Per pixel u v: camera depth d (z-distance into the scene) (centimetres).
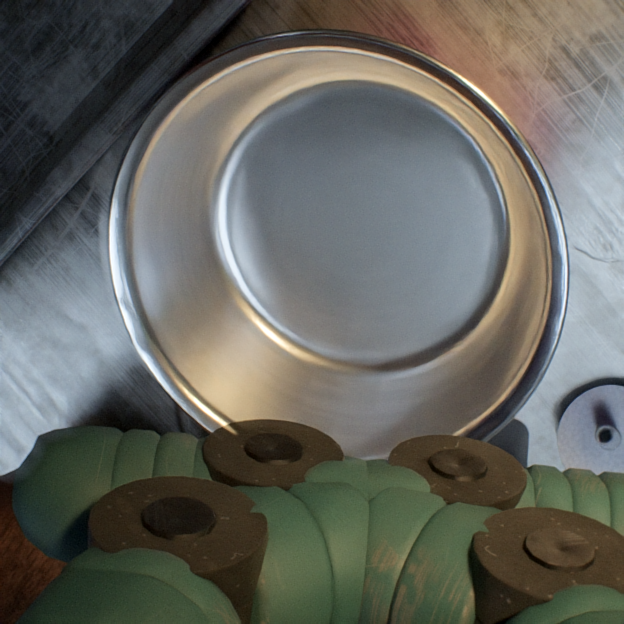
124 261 28.7
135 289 29.1
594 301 30.3
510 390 26.9
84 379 36.5
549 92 28.4
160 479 10.2
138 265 29.1
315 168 30.4
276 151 30.5
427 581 9.6
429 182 29.6
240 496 10.1
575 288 30.3
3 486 31.6
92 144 30.5
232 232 31.9
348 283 31.5
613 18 27.1
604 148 28.5
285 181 30.8
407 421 30.0
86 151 30.6
